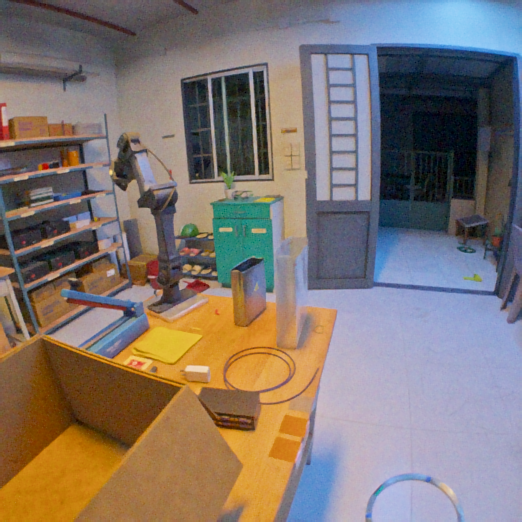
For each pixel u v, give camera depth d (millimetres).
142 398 419
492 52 1768
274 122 2763
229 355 788
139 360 777
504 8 1549
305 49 2215
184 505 287
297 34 2368
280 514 809
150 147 3347
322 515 969
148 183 947
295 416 574
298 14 2286
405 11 1943
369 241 2744
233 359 771
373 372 1776
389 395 1569
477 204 4271
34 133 2055
